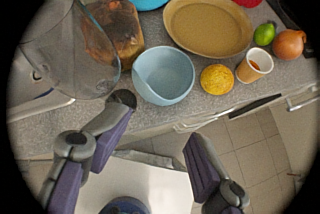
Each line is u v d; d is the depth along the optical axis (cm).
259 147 115.9
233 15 37.6
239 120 122.6
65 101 29.5
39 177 103.7
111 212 36.5
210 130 119.6
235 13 37.2
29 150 26.4
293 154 106.6
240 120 122.6
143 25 36.5
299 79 33.0
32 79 49.7
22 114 28.3
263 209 100.5
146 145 114.9
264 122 122.4
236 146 115.9
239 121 122.3
